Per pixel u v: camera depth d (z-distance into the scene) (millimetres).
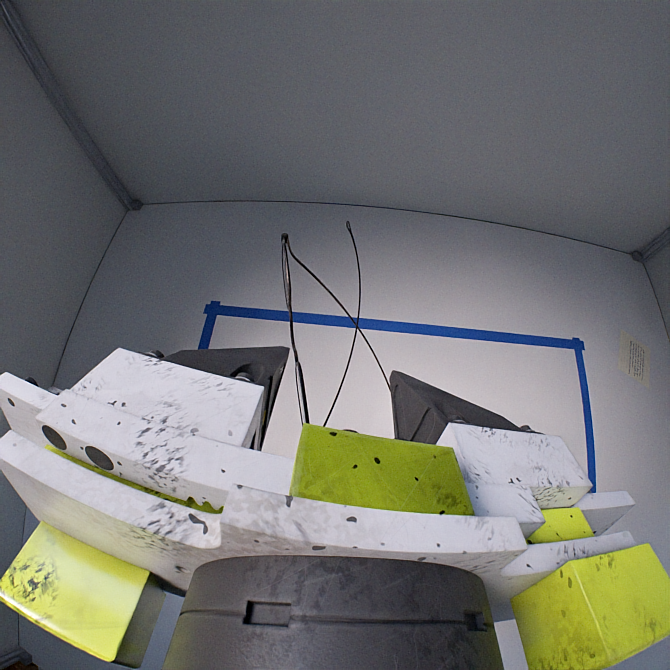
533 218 517
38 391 59
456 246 528
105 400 54
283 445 399
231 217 569
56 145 367
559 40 226
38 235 376
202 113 400
